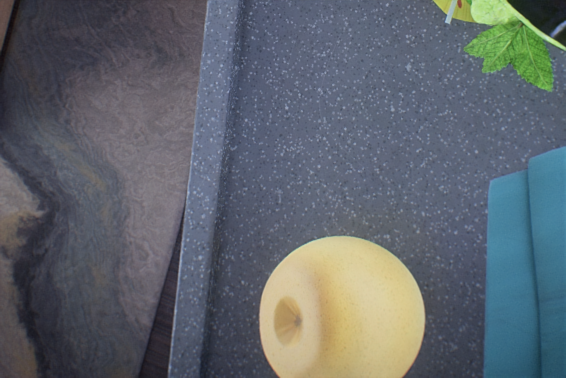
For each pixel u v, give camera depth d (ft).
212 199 1.781
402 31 1.741
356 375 1.467
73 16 5.307
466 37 1.707
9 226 5.365
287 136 1.795
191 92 5.084
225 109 1.786
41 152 5.327
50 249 5.285
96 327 5.183
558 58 1.660
